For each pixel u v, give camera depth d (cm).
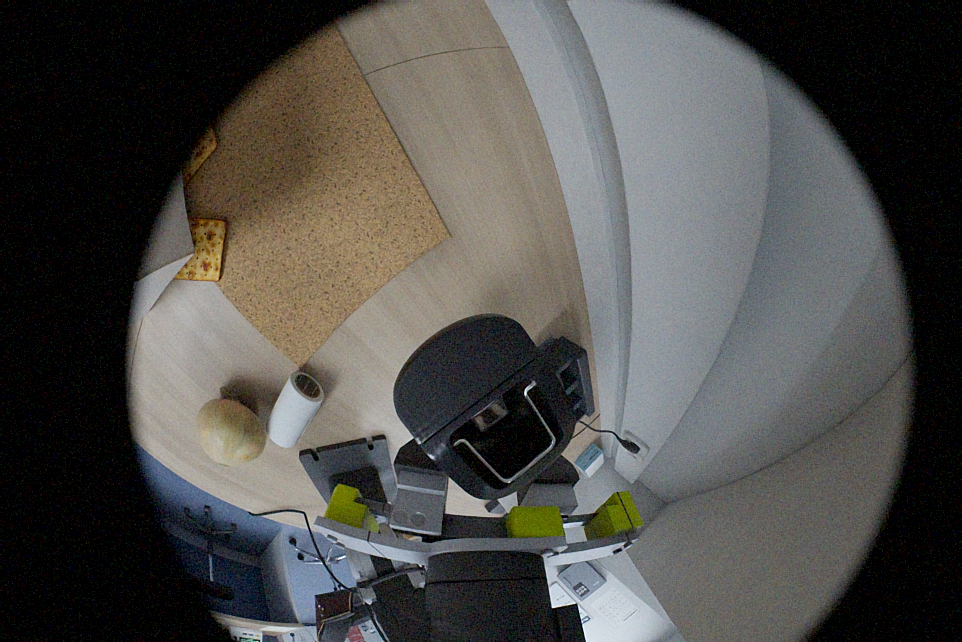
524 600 5.6
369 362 21.8
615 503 10.8
